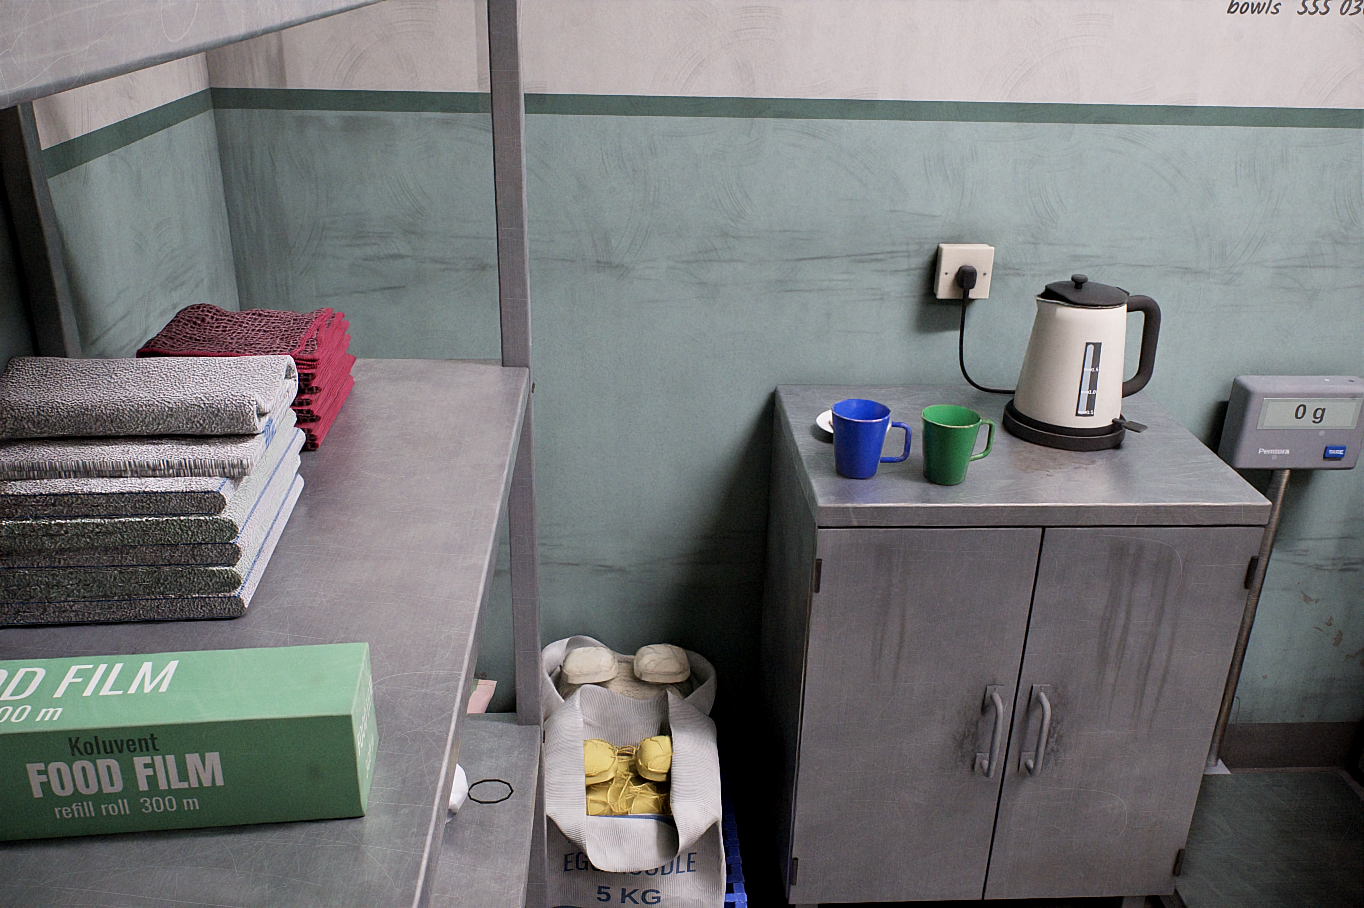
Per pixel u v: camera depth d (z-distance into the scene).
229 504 0.754
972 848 1.790
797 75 1.752
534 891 1.518
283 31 1.686
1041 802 1.760
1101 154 1.826
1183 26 1.755
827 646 1.626
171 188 1.562
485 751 1.365
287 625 0.764
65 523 0.727
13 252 1.153
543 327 1.887
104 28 0.212
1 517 0.724
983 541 1.572
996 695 1.663
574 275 1.856
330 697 0.586
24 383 0.818
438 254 1.830
